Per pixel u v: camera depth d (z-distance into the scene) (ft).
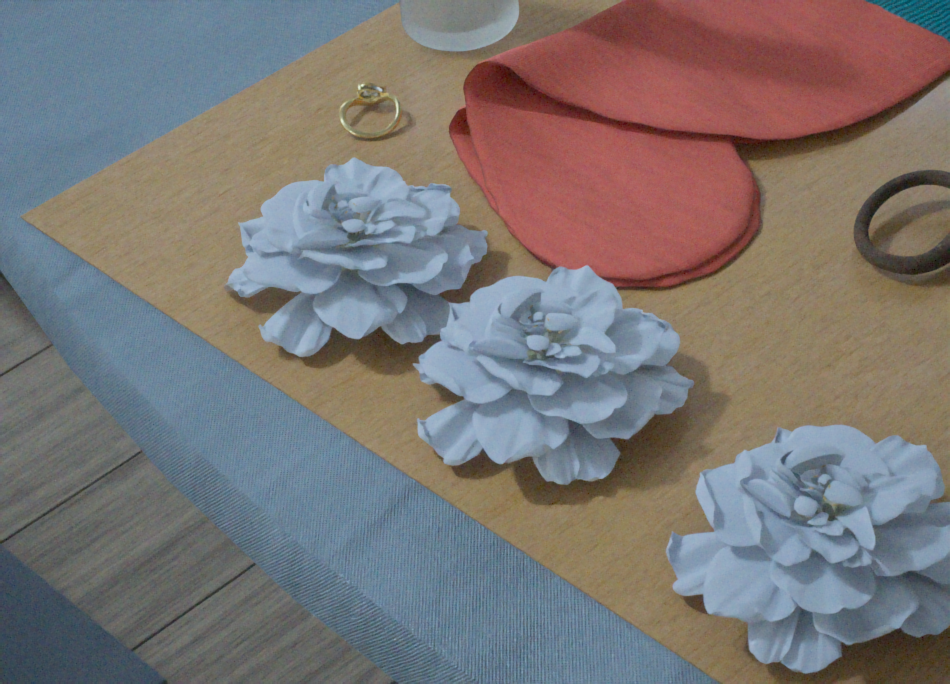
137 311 2.279
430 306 2.214
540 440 2.026
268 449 2.106
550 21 2.631
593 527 1.993
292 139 2.486
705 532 1.978
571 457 2.029
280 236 2.208
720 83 2.474
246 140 2.491
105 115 2.555
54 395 6.792
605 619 1.912
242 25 2.680
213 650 5.953
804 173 2.368
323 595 1.995
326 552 1.997
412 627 1.921
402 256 2.216
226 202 2.405
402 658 1.932
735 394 2.112
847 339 2.160
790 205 2.328
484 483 2.046
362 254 2.206
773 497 1.881
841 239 2.279
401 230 2.214
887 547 1.865
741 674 1.851
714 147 2.383
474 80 2.437
